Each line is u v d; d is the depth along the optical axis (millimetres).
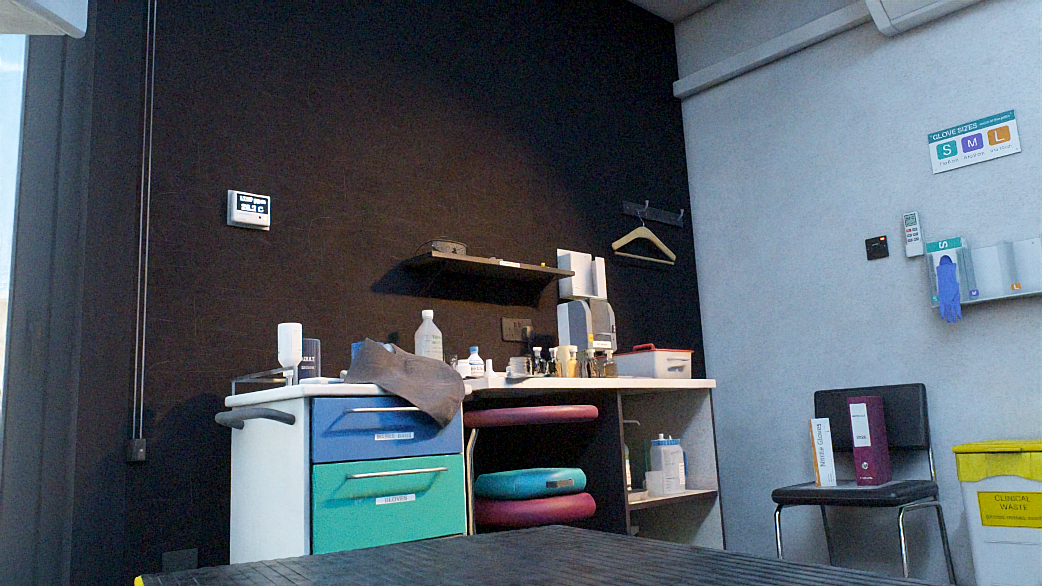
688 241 3776
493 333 2832
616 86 3585
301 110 2443
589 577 590
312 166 2437
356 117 2580
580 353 2850
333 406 1791
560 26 3381
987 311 2834
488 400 2765
